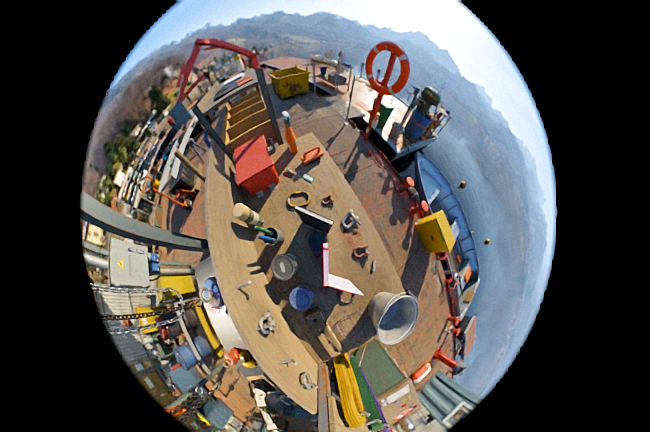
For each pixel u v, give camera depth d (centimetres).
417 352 75.5
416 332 91.7
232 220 44.0
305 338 41.2
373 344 89.4
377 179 166.6
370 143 190.8
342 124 206.8
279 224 59.0
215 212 33.7
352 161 176.1
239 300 26.3
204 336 73.5
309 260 53.8
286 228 58.4
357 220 56.1
